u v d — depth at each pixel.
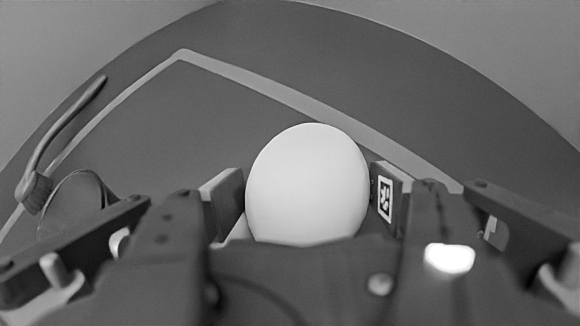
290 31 0.284
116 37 0.298
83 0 0.198
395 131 0.172
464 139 0.165
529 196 0.123
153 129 0.189
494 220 0.118
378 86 0.206
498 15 0.157
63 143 0.195
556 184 0.123
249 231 0.133
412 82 0.211
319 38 0.268
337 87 0.205
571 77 0.114
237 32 0.295
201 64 0.246
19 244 0.116
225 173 0.096
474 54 0.228
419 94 0.199
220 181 0.083
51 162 0.179
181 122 0.190
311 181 0.081
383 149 0.162
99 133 0.195
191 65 0.248
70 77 0.257
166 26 0.368
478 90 0.210
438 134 0.169
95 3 0.220
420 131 0.171
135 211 0.057
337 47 0.252
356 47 0.253
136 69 0.268
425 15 0.245
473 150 0.157
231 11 0.366
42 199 0.142
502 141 0.161
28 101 0.199
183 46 0.287
